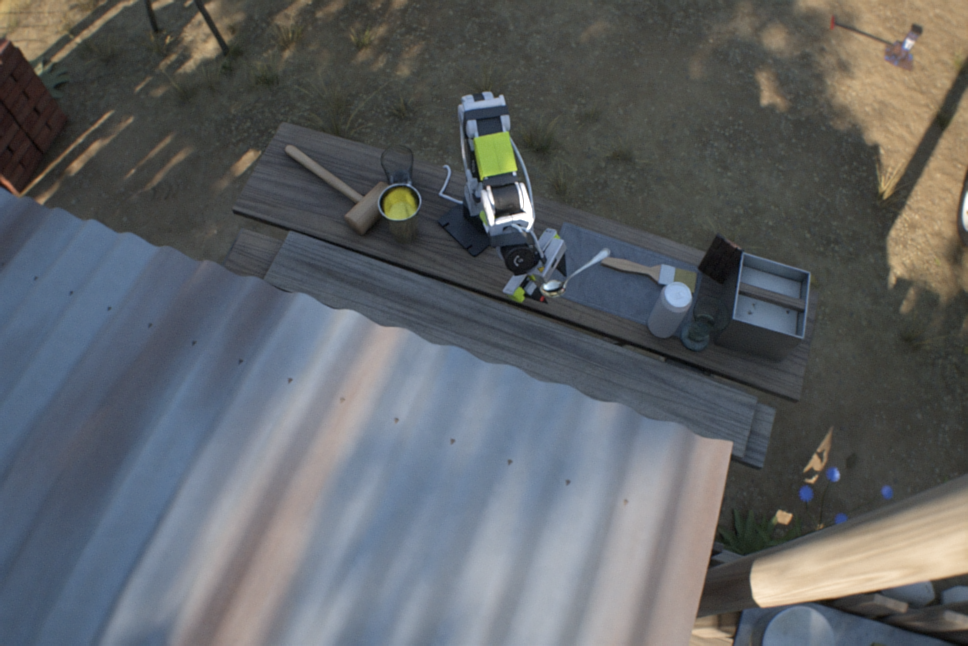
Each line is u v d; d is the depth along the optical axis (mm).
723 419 1510
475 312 1601
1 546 827
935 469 2251
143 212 2629
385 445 957
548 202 1759
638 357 1562
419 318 1597
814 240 2573
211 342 999
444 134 2738
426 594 836
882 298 2486
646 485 939
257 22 2981
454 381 997
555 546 894
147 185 2674
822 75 2874
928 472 2248
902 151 2734
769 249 2557
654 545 887
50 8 3082
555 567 874
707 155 2706
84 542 838
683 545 904
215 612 811
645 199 2631
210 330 1023
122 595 805
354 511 905
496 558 869
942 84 2883
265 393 974
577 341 1576
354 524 893
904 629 1368
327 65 2876
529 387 1014
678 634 830
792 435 2305
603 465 940
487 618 824
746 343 1573
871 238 2578
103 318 1029
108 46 2897
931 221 2611
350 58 2888
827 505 2217
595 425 988
